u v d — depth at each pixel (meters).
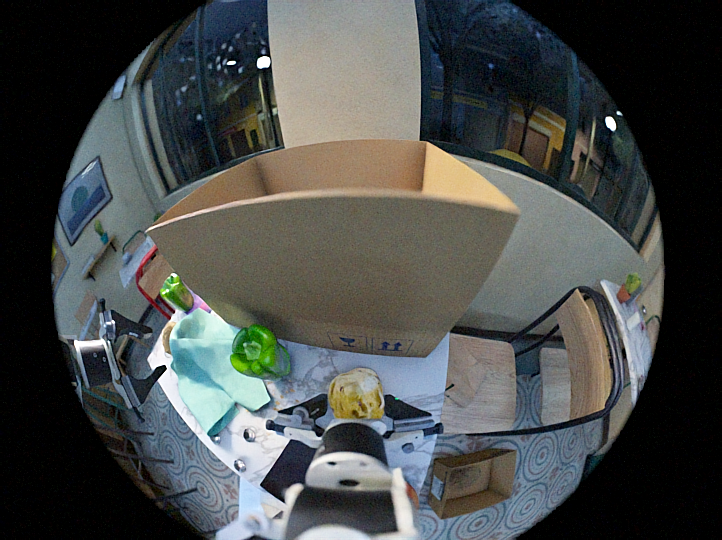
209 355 0.235
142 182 0.818
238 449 0.150
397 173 0.352
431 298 0.139
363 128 0.411
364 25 0.160
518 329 0.821
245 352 0.199
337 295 0.154
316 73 0.298
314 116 0.407
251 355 0.194
